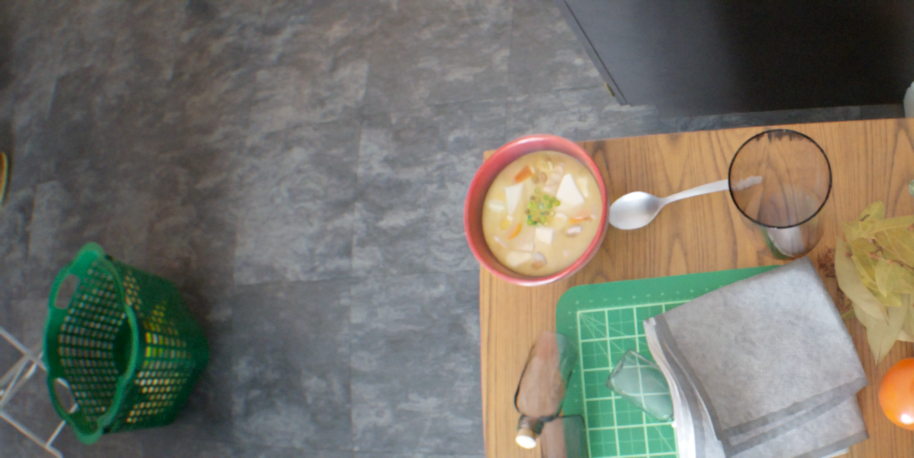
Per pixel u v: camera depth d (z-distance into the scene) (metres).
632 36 1.162
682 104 1.490
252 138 1.570
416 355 1.469
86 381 1.254
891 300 0.599
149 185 1.550
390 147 1.560
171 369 1.315
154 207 1.537
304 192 1.541
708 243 0.620
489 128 1.566
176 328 1.352
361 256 1.511
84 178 1.558
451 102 1.579
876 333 0.600
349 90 1.590
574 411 0.591
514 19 1.618
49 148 1.581
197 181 1.550
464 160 1.552
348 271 1.504
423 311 1.488
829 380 0.581
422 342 1.475
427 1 1.632
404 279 1.501
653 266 0.617
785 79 1.394
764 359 0.583
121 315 1.410
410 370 1.463
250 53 1.618
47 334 1.167
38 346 1.252
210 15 1.647
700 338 0.585
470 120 1.570
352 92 1.588
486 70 1.593
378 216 1.529
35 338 1.459
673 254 0.618
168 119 1.587
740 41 1.217
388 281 1.500
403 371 1.463
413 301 1.492
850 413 0.586
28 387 1.427
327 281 1.500
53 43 1.663
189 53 1.625
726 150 0.636
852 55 1.304
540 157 0.585
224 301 1.489
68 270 1.192
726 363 0.581
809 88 1.447
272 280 1.500
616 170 0.633
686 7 1.084
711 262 0.617
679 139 0.638
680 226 0.623
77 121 1.596
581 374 0.597
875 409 0.594
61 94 1.619
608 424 0.589
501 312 0.609
